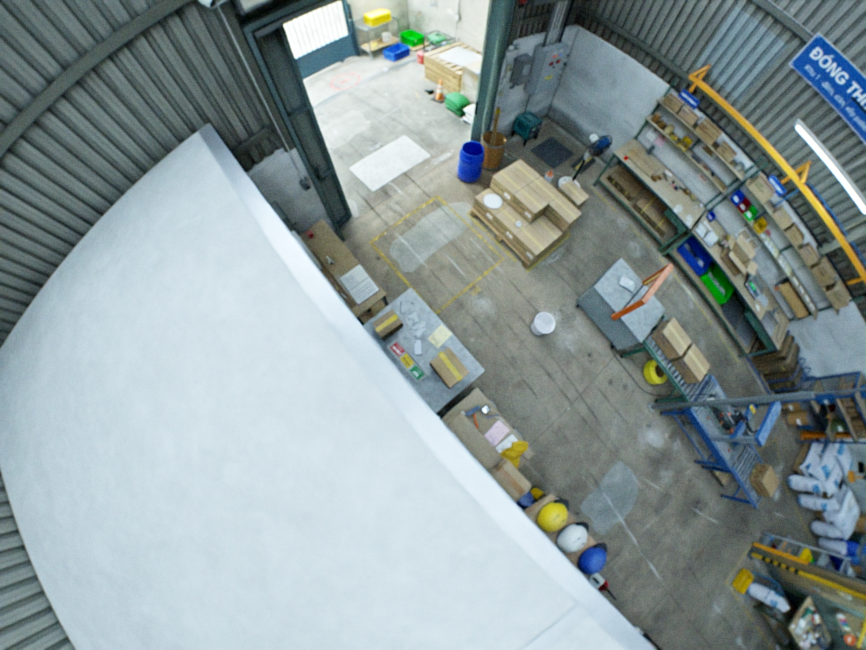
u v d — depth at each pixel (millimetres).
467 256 4415
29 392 1289
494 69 3390
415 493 1248
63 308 1438
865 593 1392
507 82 3684
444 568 1167
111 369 1347
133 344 1383
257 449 1278
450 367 3005
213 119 1850
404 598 1129
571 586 1127
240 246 1511
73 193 1371
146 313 1426
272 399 1332
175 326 1408
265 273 1472
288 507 1220
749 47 1835
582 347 4125
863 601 1422
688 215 3720
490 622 1096
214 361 1368
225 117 1933
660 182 3852
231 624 1052
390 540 1197
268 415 1315
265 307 1431
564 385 4007
